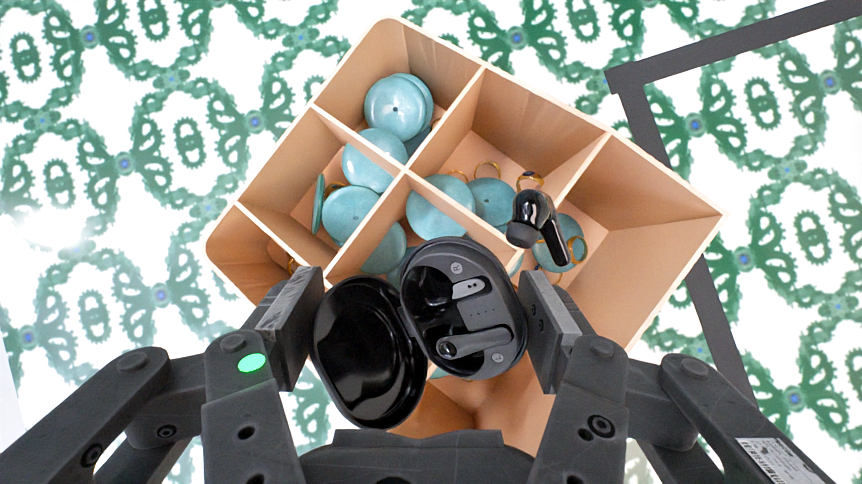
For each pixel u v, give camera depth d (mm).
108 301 300
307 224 296
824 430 284
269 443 53
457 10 306
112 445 294
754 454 59
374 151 205
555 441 55
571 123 193
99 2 312
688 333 290
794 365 287
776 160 295
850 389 285
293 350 96
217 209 302
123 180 304
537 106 200
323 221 257
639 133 298
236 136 304
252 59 307
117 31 310
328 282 195
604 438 56
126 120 307
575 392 64
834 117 295
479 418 270
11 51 311
